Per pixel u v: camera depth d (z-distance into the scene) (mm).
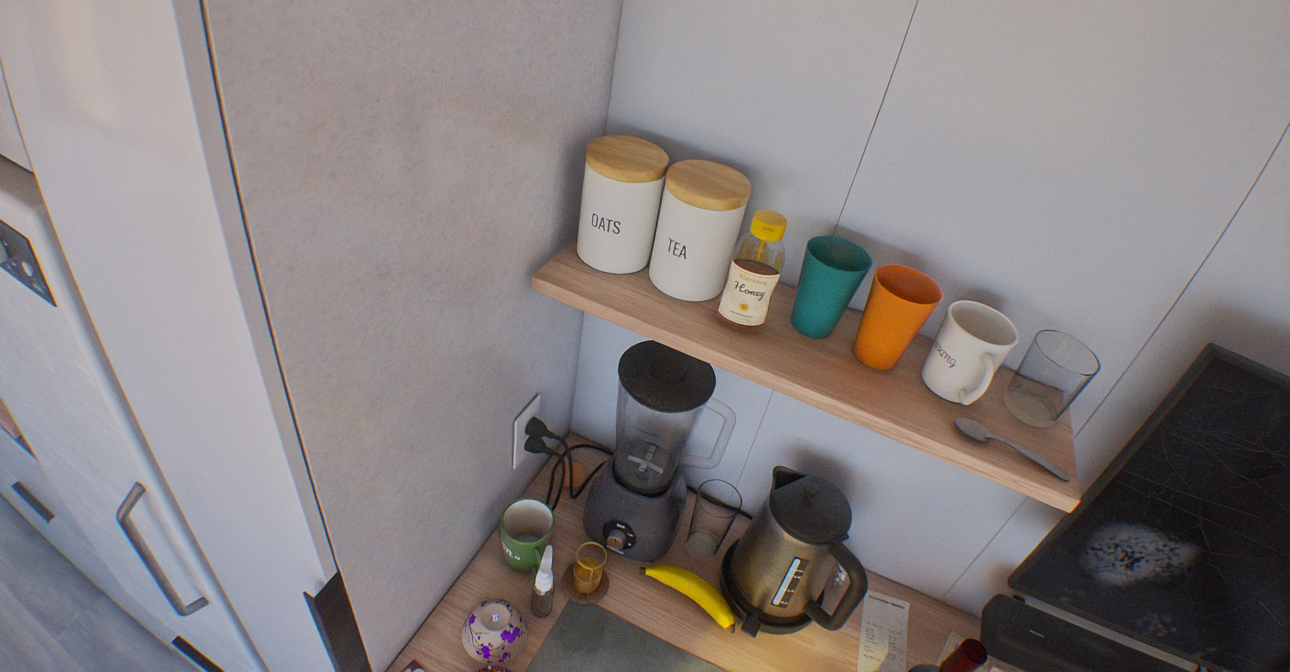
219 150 384
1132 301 731
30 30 394
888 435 735
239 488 643
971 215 765
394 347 637
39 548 1779
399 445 715
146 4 328
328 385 565
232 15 353
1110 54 617
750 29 761
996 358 717
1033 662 883
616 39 831
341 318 549
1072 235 725
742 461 1141
